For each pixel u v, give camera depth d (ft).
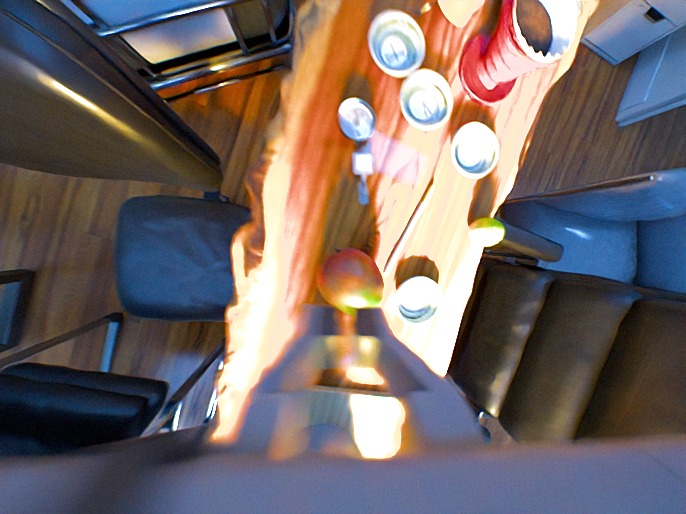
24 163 1.036
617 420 1.140
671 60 3.647
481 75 1.052
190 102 2.997
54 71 0.531
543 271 1.832
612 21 3.465
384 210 1.070
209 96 3.027
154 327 3.248
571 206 2.185
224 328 3.420
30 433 1.659
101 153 0.891
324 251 1.044
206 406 3.510
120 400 1.920
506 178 1.161
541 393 1.471
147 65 2.388
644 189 1.640
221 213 1.877
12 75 0.514
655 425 1.026
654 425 1.028
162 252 1.836
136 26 1.960
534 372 1.544
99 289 3.069
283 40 2.758
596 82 4.025
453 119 1.076
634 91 3.999
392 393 0.190
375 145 1.027
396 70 0.972
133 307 1.855
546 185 4.096
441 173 1.097
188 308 1.924
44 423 1.691
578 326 1.399
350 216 1.046
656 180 1.542
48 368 1.990
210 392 3.496
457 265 1.171
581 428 1.281
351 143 1.008
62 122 0.689
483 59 1.021
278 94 3.169
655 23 3.315
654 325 1.117
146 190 3.029
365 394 1.127
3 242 2.817
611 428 1.152
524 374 1.599
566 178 4.152
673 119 4.423
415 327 1.172
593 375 1.303
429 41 1.014
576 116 4.036
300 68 0.937
